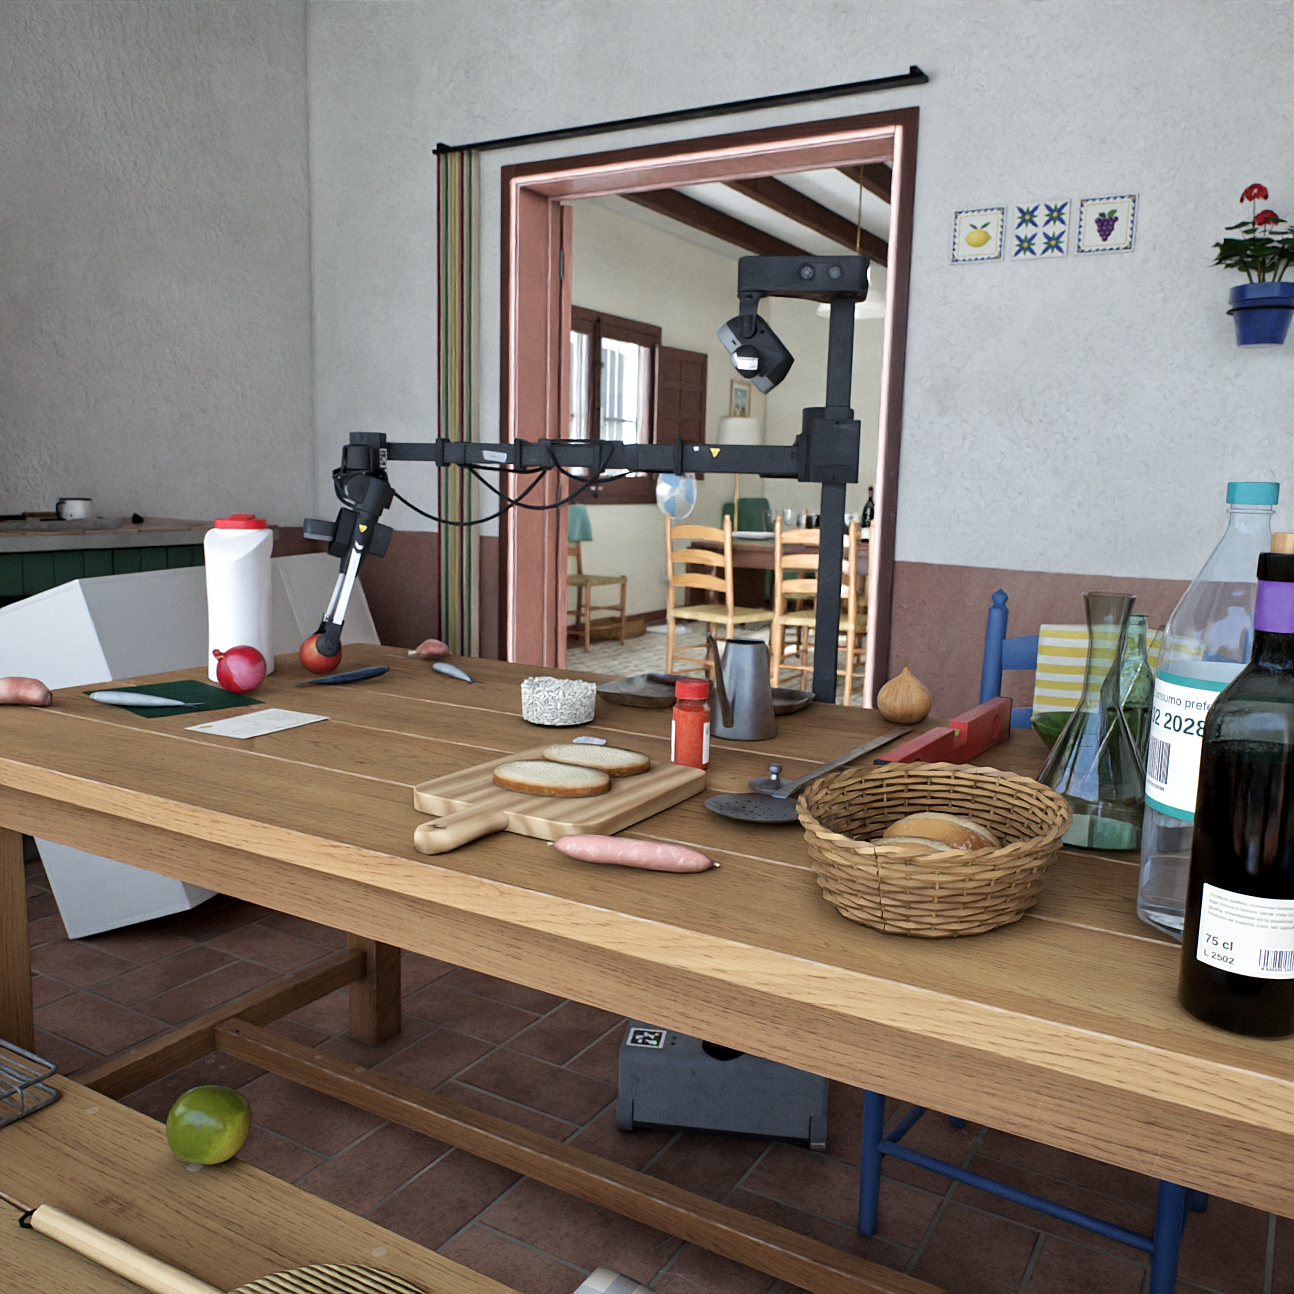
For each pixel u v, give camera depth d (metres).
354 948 2.148
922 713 1.584
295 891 1.186
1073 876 0.991
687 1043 1.879
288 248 4.413
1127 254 3.025
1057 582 3.211
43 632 2.517
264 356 4.364
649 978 0.970
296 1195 1.005
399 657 2.062
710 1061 1.837
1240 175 2.874
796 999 0.813
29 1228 0.952
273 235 4.346
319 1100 1.976
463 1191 1.736
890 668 3.490
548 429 4.245
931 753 1.261
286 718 1.530
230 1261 0.920
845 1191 1.759
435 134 4.136
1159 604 3.083
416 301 4.269
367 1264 0.920
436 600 4.386
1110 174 3.024
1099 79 3.012
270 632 1.847
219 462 4.233
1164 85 2.937
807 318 9.683
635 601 8.379
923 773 1.051
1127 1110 0.780
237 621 1.768
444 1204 1.704
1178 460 3.019
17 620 2.531
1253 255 2.714
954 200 3.235
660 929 0.865
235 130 4.156
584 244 7.392
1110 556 3.132
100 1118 1.116
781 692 1.746
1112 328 3.064
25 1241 0.936
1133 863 1.030
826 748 1.439
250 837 1.095
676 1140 1.885
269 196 4.313
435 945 1.093
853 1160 1.840
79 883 2.586
